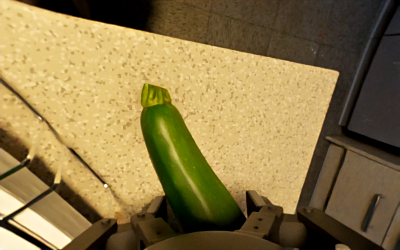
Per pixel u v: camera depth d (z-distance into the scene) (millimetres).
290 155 306
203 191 168
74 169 207
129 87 203
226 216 164
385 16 1287
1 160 146
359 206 1258
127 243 136
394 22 1192
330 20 1196
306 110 292
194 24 944
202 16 946
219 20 978
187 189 169
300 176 326
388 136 1169
